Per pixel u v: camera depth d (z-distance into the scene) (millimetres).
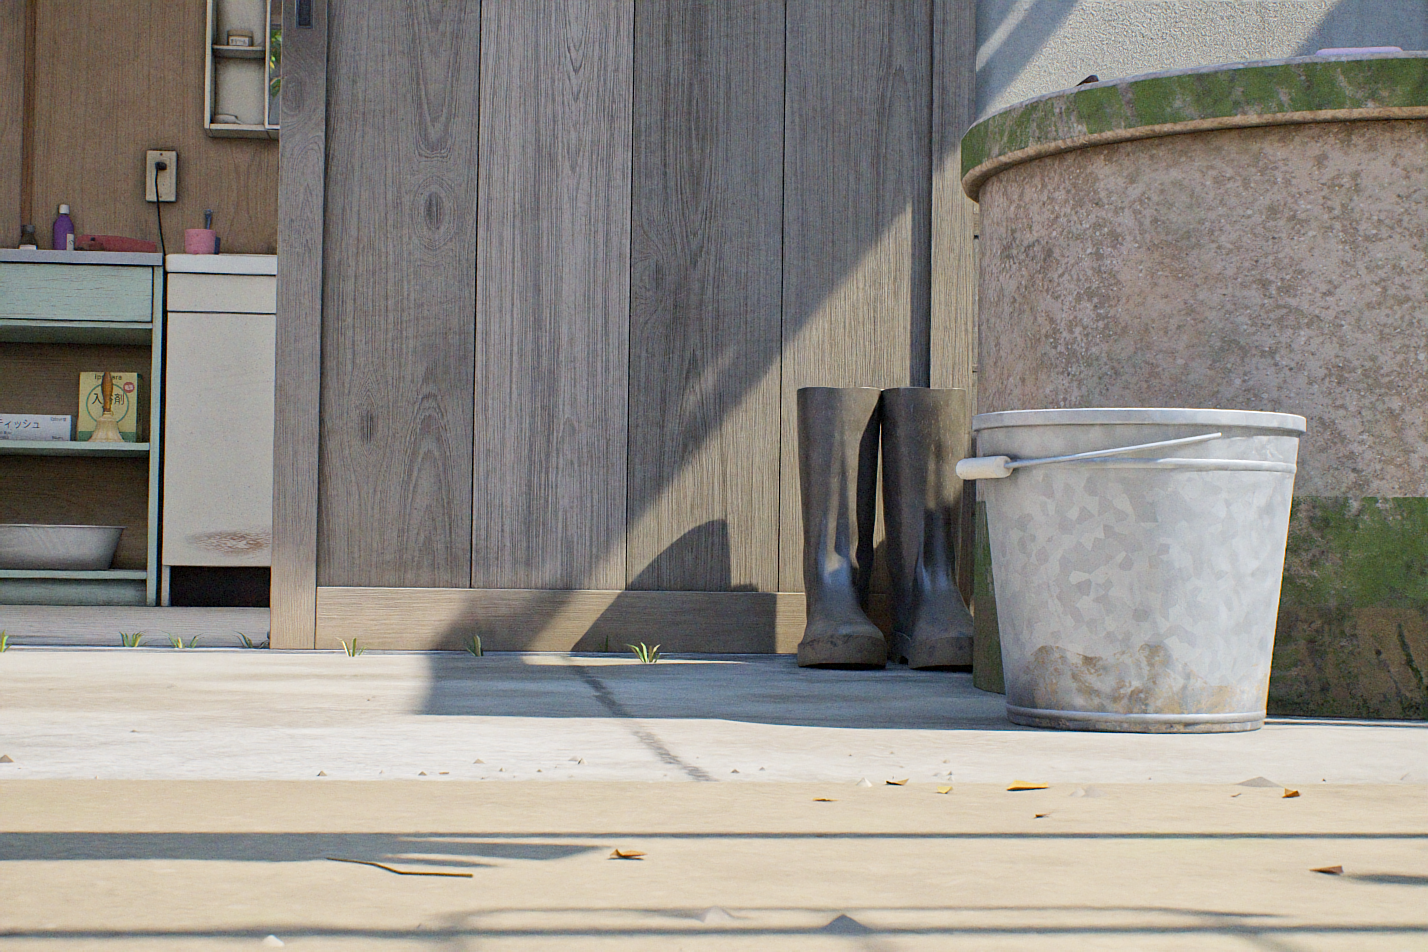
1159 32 3377
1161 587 1932
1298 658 2187
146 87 5791
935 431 3095
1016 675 2014
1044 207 2405
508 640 3206
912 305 3290
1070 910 968
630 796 1392
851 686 2580
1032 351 2421
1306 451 2191
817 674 2824
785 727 1957
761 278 3267
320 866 1069
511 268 3228
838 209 3282
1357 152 2186
